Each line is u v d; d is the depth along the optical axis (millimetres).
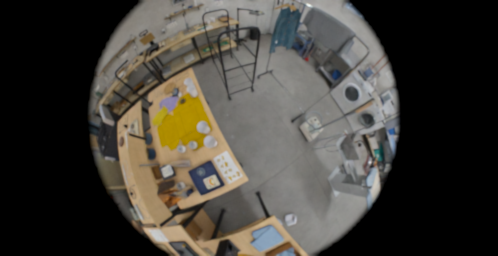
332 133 1706
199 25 1658
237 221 1148
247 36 2818
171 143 780
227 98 1933
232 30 772
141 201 513
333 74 1983
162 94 970
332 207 1110
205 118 873
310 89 2082
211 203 1261
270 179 1434
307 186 1358
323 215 1069
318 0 1101
